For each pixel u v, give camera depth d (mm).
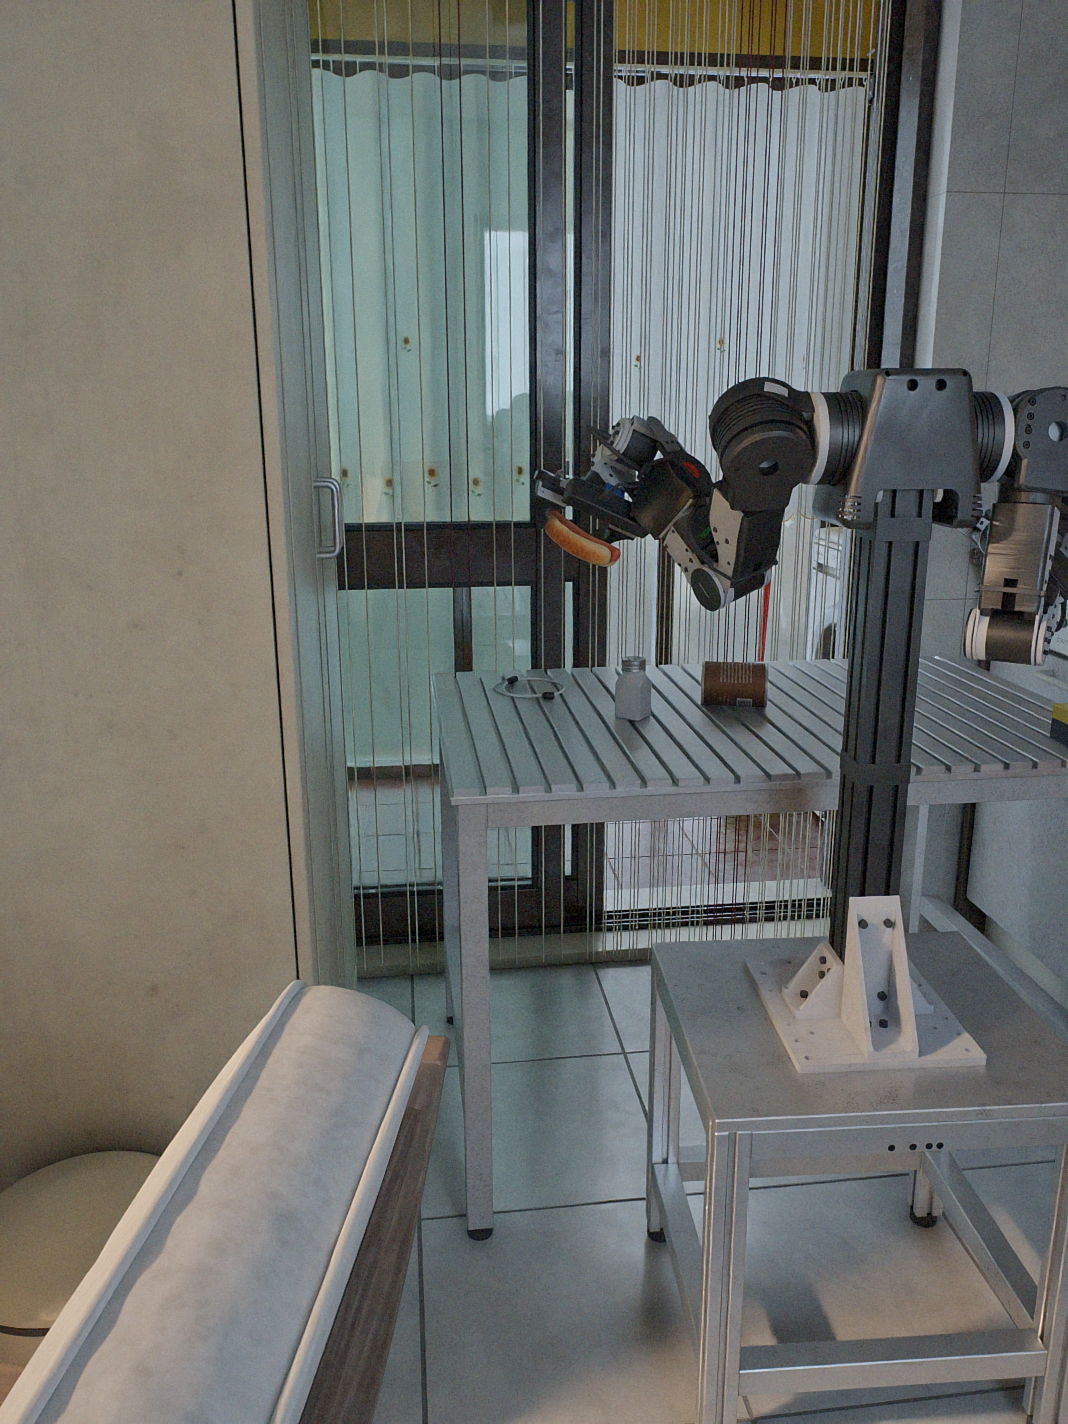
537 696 1906
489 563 2323
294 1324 375
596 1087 2030
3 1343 1086
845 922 1332
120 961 1256
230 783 1220
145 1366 337
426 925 2514
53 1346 369
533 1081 2048
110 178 1055
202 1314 360
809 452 1160
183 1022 1285
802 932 2554
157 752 1201
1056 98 2135
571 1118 1943
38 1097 1286
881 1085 1240
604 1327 1504
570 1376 1429
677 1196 1551
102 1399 325
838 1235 1669
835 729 1737
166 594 1160
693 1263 1430
